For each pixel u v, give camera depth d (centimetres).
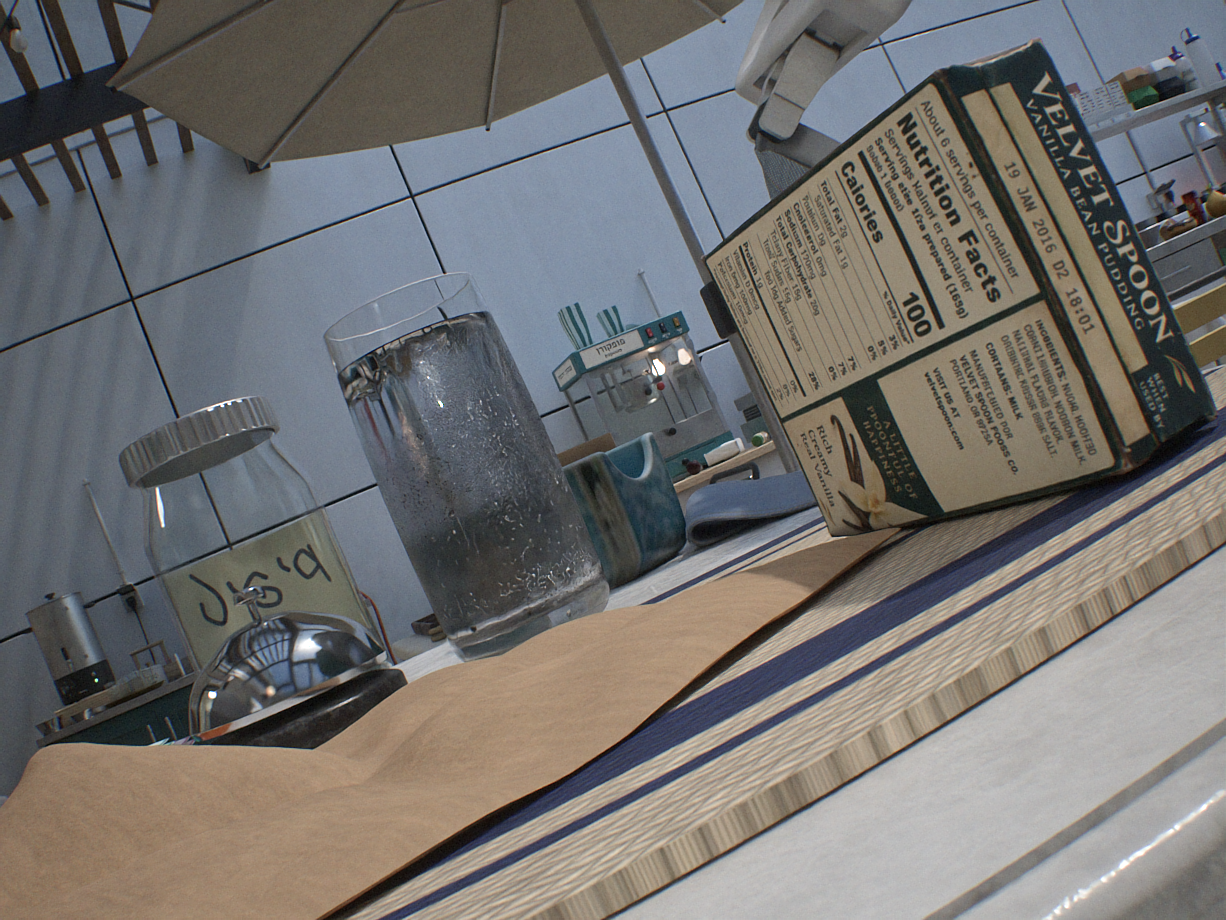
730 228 559.9
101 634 469.8
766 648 21.9
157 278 494.1
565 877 13.4
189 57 256.1
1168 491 19.3
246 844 18.6
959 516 27.2
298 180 514.1
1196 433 23.4
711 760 15.8
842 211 26.0
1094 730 11.9
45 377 477.5
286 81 294.7
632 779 16.6
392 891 15.8
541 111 545.3
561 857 14.2
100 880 19.6
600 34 271.9
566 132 546.8
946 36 606.1
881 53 594.4
